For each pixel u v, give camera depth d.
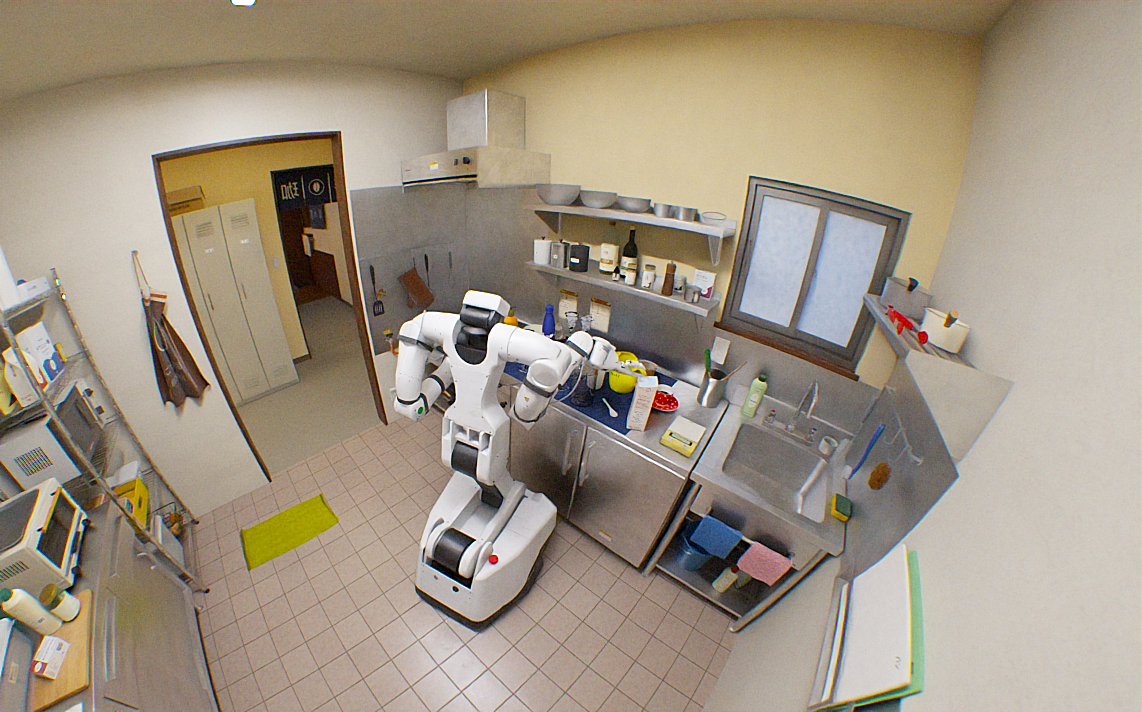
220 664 0.928
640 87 1.147
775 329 1.200
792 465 1.146
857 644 0.352
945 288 0.542
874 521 0.599
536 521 1.380
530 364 0.907
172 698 0.545
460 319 0.994
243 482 1.798
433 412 2.675
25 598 0.294
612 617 1.292
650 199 1.250
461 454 1.124
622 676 1.051
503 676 1.083
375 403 2.513
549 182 1.705
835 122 0.696
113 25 0.379
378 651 1.142
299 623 1.193
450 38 1.179
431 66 1.525
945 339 0.412
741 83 0.864
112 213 0.861
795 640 0.653
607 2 0.823
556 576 1.498
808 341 1.122
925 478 0.446
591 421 1.327
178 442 1.423
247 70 1.011
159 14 0.448
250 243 2.256
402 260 2.110
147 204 0.969
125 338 1.082
